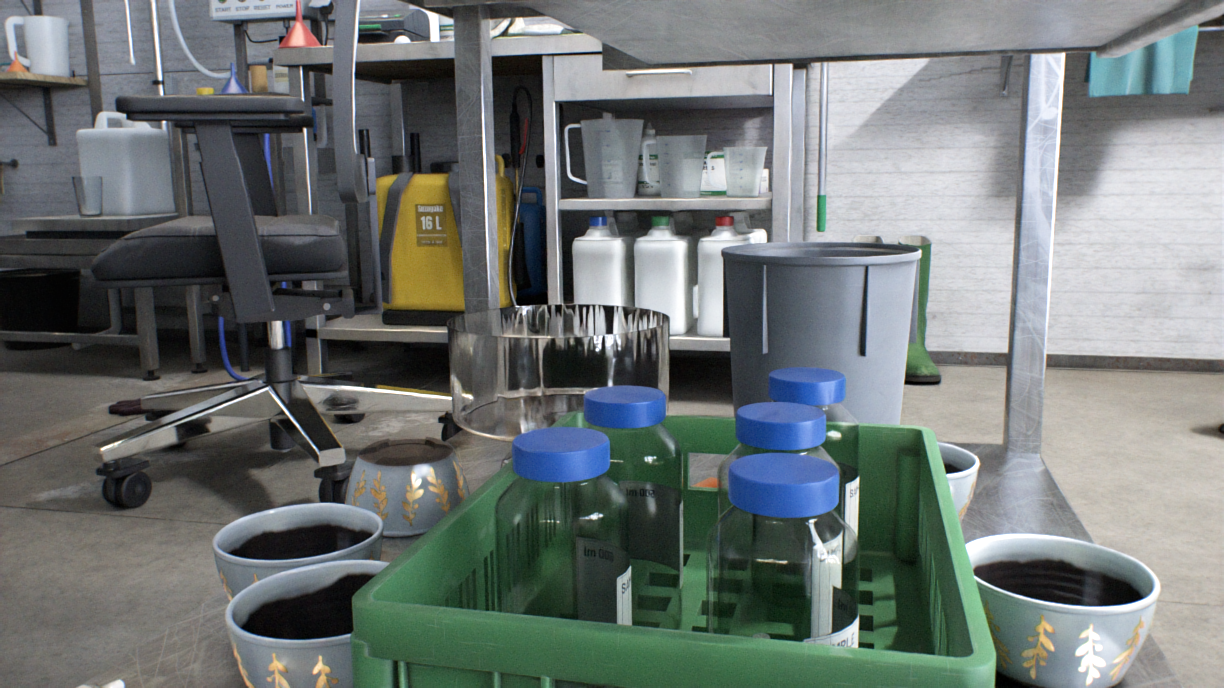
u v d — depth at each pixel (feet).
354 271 10.451
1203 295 8.810
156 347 9.258
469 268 4.105
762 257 3.121
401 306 8.627
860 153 9.306
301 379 6.367
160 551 5.051
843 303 3.074
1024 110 3.524
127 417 7.805
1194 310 8.848
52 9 11.127
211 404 5.999
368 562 2.193
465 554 1.998
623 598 1.810
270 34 10.542
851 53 2.912
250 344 11.097
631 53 2.829
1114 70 7.952
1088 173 8.867
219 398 6.089
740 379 3.332
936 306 9.375
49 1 11.119
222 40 10.689
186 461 6.623
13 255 9.366
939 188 9.191
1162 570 4.636
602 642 1.471
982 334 9.318
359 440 7.077
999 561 2.285
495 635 1.512
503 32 7.858
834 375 2.332
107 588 4.608
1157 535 5.069
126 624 4.237
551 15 2.103
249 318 6.086
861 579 2.577
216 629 2.364
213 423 5.972
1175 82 7.873
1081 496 5.674
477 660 1.527
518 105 10.022
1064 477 6.019
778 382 2.304
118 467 5.626
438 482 2.988
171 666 2.190
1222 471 6.089
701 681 1.443
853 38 2.564
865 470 2.618
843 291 3.065
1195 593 4.386
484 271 4.091
